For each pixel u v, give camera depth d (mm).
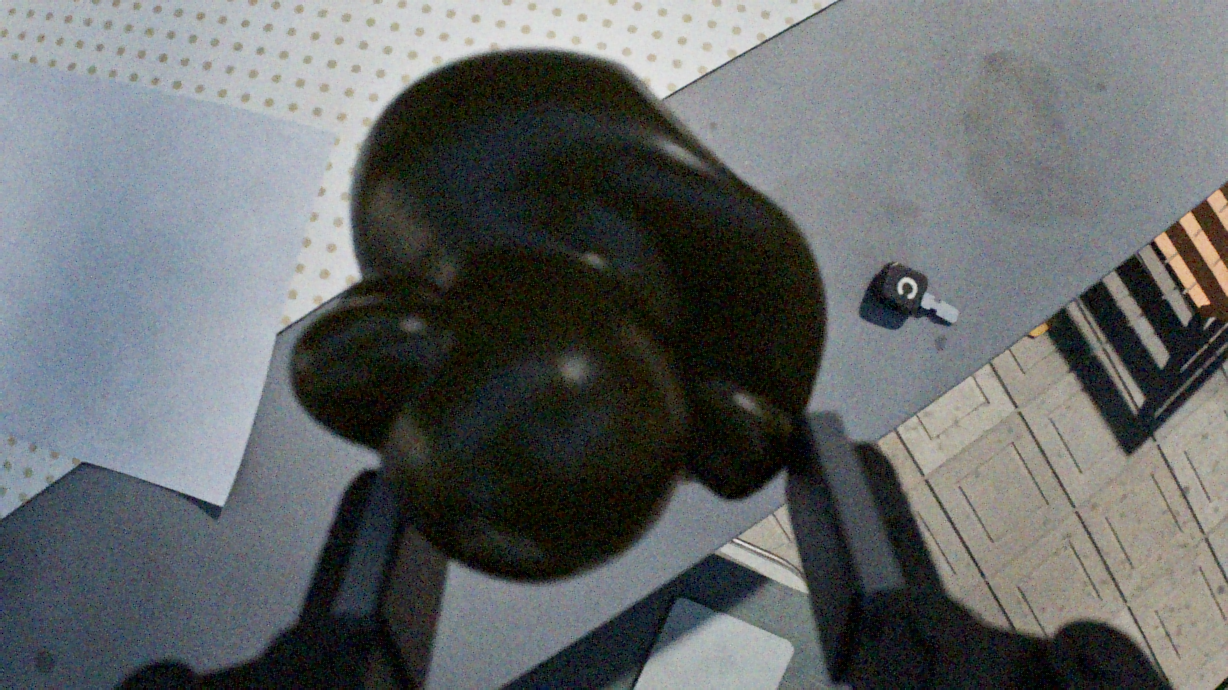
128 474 390
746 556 1005
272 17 411
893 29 434
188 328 395
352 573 96
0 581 381
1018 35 439
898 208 426
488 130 108
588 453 85
